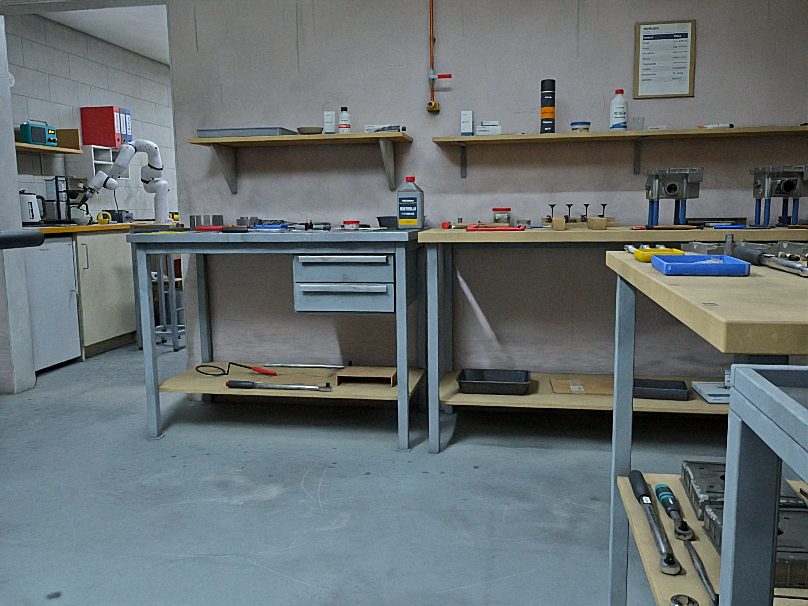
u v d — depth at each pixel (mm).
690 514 1295
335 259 2787
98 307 4743
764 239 2453
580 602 1748
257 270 3478
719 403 2728
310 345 3484
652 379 2950
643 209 3124
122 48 6010
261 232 2872
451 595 1787
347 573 1901
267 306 3495
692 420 3194
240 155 3411
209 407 3509
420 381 3351
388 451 2844
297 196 3390
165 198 4907
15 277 3802
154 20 5155
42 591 1832
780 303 681
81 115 5455
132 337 5282
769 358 598
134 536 2134
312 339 3478
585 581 1845
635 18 3021
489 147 3202
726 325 589
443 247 3302
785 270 972
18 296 3826
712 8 2964
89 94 5564
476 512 2268
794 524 1148
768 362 599
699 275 940
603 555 1980
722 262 1012
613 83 3073
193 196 3482
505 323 3301
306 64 3294
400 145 3270
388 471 2629
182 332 4954
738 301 698
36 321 4172
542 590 1804
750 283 850
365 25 3222
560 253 3213
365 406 3479
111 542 2097
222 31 3341
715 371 3167
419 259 3270
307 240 2759
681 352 3181
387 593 1800
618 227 2887
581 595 1779
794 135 2977
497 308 3298
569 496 2382
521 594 1787
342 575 1891
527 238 2594
